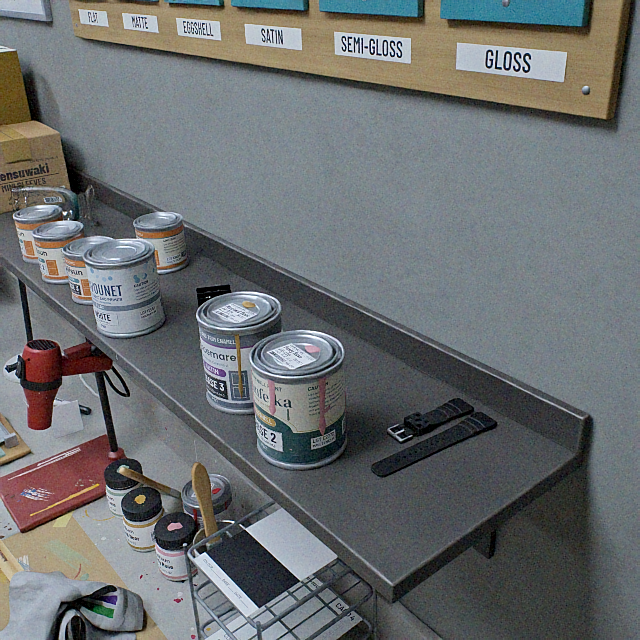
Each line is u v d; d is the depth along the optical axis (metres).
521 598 0.820
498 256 0.688
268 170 0.945
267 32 0.835
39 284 1.065
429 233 0.750
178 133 1.104
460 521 0.599
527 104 0.597
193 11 0.943
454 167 0.695
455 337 0.769
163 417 1.498
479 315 0.731
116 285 0.873
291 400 0.631
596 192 0.586
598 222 0.593
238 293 0.771
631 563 0.679
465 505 0.616
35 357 1.279
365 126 0.775
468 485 0.638
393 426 0.713
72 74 1.353
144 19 1.050
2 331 2.035
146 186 1.254
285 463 0.665
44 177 1.389
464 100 0.661
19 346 1.952
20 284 1.744
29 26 1.447
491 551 0.822
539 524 0.759
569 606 0.763
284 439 0.652
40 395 1.305
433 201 0.731
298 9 0.769
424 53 0.665
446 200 0.717
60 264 1.049
